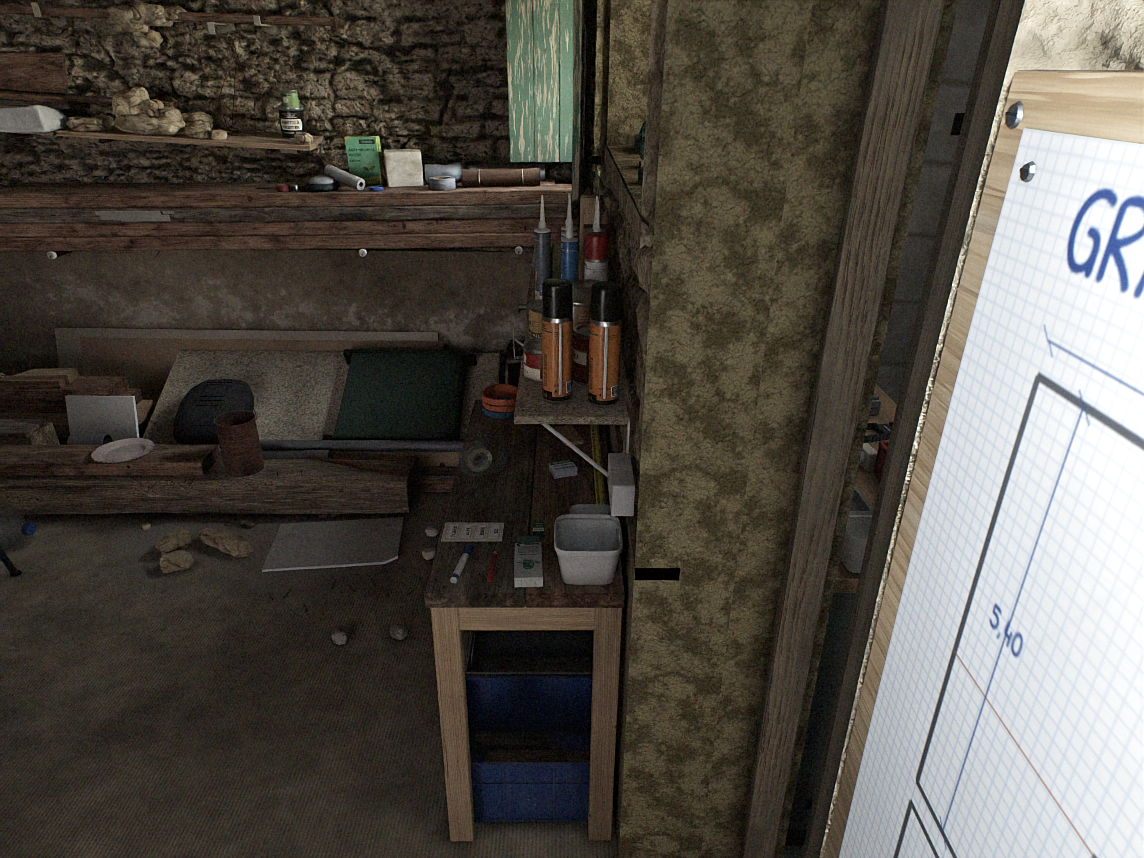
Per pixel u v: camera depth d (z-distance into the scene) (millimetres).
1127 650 186
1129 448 185
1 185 3834
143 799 2107
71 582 2954
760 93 1114
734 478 1402
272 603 2843
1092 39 229
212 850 1974
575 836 2008
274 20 3380
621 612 1667
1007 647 233
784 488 1412
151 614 2787
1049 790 215
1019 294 228
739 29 1078
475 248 3957
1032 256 222
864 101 1114
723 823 1821
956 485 262
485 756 2188
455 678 1746
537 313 1971
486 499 1984
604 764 1875
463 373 3914
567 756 2163
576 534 1751
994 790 241
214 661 2574
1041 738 218
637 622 1550
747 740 1701
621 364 2092
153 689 2461
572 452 2228
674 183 1168
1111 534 190
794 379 1315
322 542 3176
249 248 3551
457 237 3535
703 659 1596
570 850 1973
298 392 3899
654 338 1279
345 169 3794
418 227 3521
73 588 2921
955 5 1070
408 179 3580
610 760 1869
